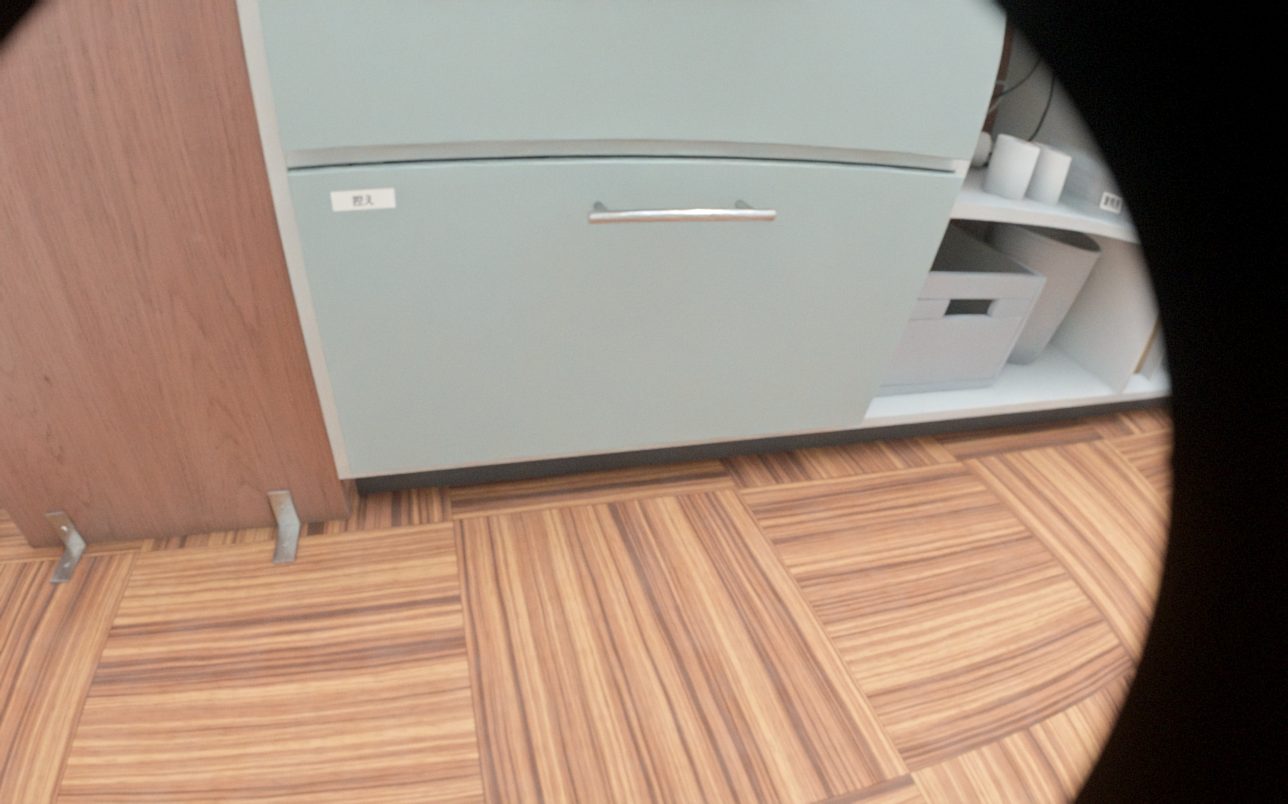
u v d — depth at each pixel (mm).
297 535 799
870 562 776
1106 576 740
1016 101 1074
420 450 744
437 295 612
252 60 460
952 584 743
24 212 495
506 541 801
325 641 676
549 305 641
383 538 803
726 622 703
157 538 793
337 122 489
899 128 565
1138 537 798
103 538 776
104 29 415
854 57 512
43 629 666
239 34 444
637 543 802
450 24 454
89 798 516
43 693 600
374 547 790
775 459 947
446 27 455
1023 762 544
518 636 686
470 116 505
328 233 551
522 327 653
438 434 732
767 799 539
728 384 758
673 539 808
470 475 881
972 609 710
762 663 659
